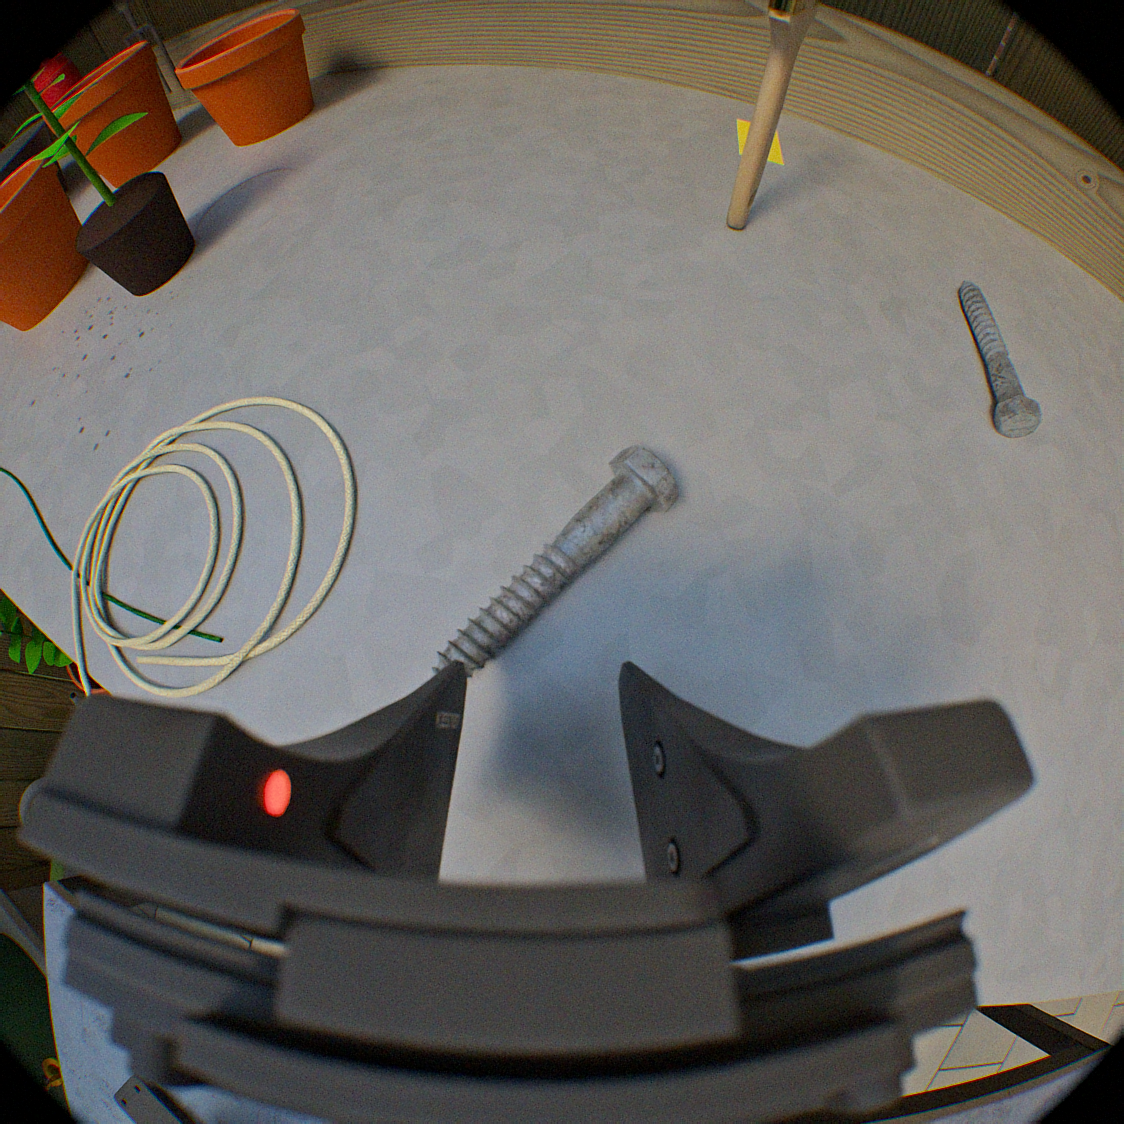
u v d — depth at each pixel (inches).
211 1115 7.02
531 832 6.37
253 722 6.84
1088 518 7.21
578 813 6.42
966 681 6.59
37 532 7.95
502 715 6.80
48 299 9.75
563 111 10.73
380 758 3.03
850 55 8.08
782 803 2.07
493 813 6.45
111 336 9.35
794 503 7.45
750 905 2.31
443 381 8.21
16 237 7.26
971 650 6.72
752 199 8.45
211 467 8.02
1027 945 5.20
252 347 8.72
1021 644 6.68
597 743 6.66
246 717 6.86
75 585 7.40
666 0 8.51
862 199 9.60
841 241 9.08
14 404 9.18
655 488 6.61
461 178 9.87
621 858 6.24
